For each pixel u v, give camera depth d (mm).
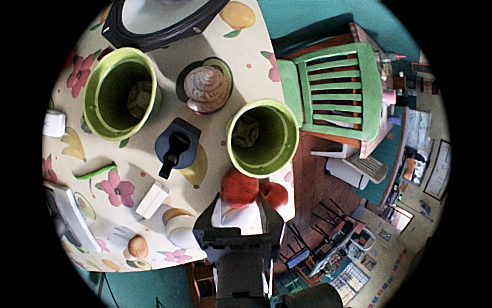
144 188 181
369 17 165
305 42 599
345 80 1313
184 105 173
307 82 536
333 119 508
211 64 166
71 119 82
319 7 226
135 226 189
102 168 132
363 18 192
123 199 168
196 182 217
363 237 2577
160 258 235
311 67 483
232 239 123
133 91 133
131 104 135
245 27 159
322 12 254
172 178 198
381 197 1585
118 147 146
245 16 149
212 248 120
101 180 140
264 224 163
